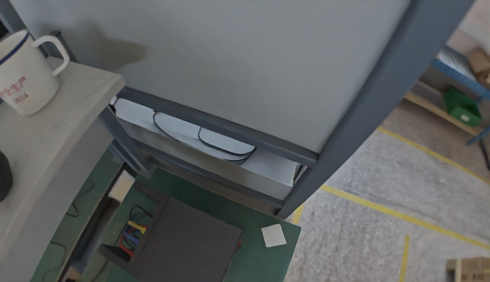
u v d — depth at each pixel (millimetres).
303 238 1364
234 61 270
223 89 326
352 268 1258
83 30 312
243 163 697
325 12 171
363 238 1364
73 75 243
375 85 190
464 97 1778
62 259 560
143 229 416
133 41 300
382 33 162
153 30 267
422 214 1452
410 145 1801
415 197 1529
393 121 1939
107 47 335
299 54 224
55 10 282
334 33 185
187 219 411
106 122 452
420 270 1222
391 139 1820
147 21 255
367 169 1647
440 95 1911
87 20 285
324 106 274
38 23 334
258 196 651
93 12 265
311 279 1226
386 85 184
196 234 397
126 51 327
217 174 679
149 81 383
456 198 1526
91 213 660
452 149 1818
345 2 155
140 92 421
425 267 1231
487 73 1225
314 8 172
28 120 201
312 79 246
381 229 1396
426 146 1810
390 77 175
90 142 470
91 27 298
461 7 95
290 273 1245
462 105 1866
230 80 304
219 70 294
